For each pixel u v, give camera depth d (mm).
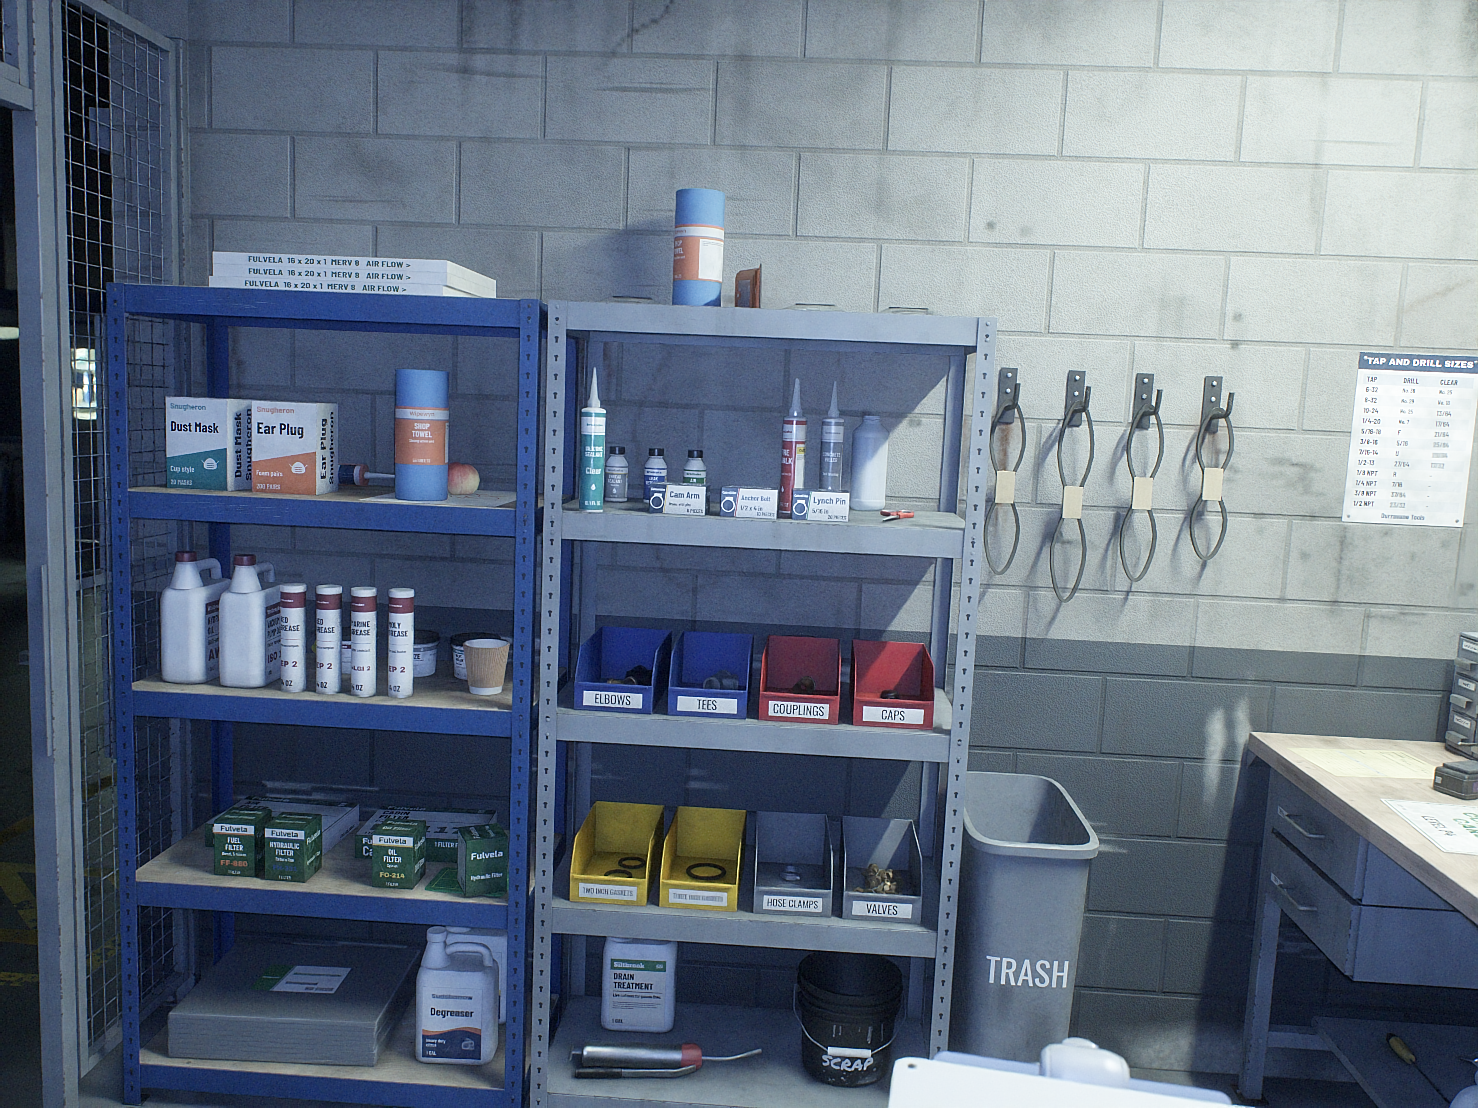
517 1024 2664
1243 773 2972
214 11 2885
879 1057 2767
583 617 3010
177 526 2989
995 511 2927
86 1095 2769
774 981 3106
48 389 2434
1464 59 2742
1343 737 2919
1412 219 2791
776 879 2828
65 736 2550
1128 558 2923
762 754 3034
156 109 2921
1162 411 2876
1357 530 2885
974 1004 2585
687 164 2867
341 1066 2753
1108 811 3003
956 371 2885
